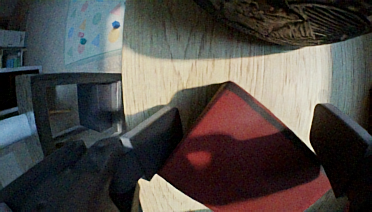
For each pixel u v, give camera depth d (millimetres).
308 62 71
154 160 55
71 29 807
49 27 890
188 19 84
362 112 62
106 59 795
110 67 800
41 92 259
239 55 83
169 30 88
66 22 807
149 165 52
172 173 53
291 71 76
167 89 99
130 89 106
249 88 86
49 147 299
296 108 81
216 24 81
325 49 64
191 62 91
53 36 892
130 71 102
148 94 103
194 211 123
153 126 56
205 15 81
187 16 83
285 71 77
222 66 87
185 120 101
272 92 83
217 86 91
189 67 92
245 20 51
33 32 1008
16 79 263
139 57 98
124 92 108
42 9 883
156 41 92
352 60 57
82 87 585
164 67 95
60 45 884
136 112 109
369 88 54
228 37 81
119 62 777
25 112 266
